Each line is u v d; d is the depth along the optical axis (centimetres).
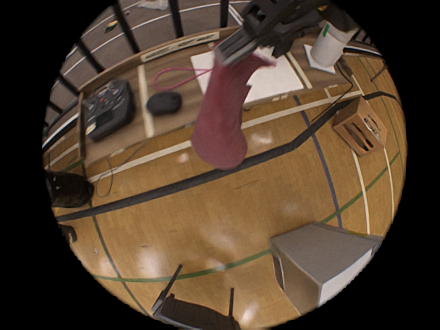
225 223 126.8
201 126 29.7
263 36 11.8
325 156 141.4
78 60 68.2
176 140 140.1
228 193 132.2
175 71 46.0
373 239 50.1
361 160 142.0
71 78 64.7
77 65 67.1
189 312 54.0
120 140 40.9
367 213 128.7
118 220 122.4
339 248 64.1
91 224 118.4
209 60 47.1
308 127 146.8
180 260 117.9
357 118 111.6
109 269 107.9
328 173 137.8
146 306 99.6
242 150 40.1
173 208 127.9
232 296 100.6
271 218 128.5
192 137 44.2
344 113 133.2
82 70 65.7
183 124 42.4
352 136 144.7
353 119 116.5
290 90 45.7
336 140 145.4
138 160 135.1
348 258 49.6
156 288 108.5
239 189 133.1
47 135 56.1
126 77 45.5
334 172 138.3
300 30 11.8
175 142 139.7
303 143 143.3
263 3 8.1
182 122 42.5
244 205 130.4
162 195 129.5
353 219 127.8
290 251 87.4
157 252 118.3
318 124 147.3
